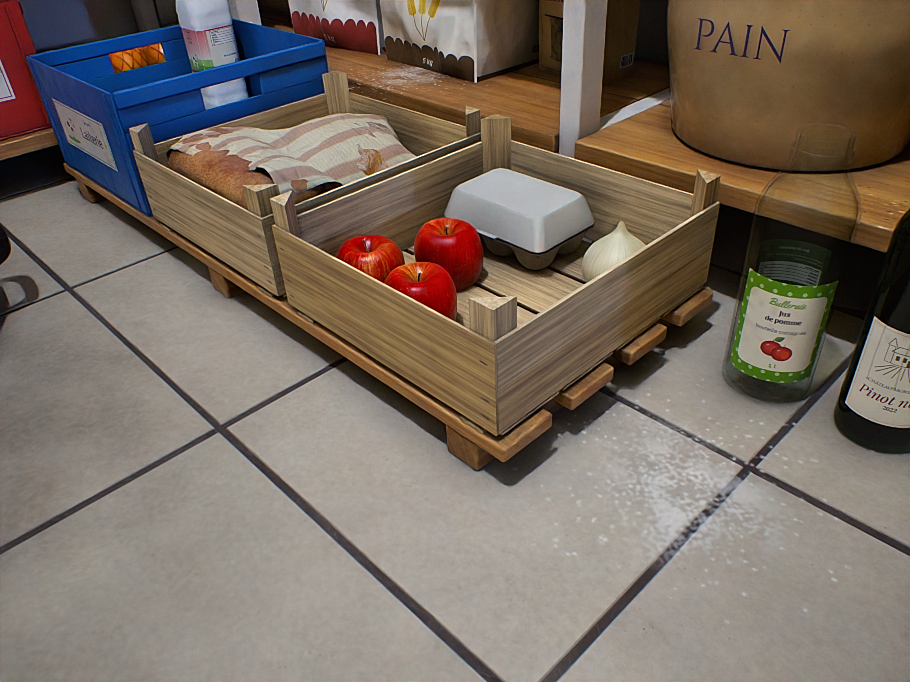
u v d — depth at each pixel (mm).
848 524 584
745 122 744
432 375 631
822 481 622
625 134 875
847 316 821
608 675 490
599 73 850
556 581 553
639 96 991
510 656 505
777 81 700
